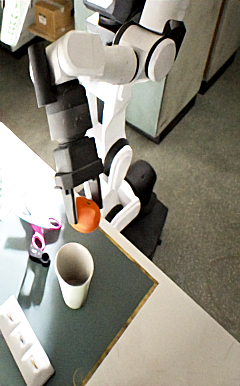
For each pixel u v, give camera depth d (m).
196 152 1.887
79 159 0.564
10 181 0.905
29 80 2.801
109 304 0.632
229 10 1.857
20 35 2.968
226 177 1.734
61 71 0.544
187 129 2.018
